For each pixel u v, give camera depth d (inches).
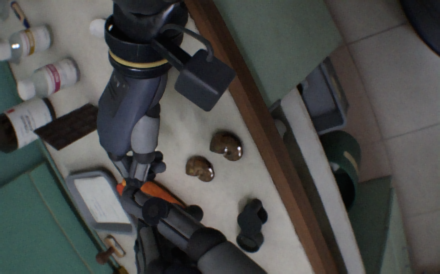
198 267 5.87
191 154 17.71
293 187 15.78
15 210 23.47
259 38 20.05
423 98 39.62
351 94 45.76
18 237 22.94
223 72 6.86
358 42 41.88
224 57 14.24
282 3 25.55
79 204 26.48
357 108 46.12
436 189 43.27
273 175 15.48
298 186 16.21
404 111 42.09
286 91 20.87
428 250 47.69
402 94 41.29
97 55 18.41
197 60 6.77
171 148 18.33
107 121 11.41
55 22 19.39
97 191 24.43
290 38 24.31
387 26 38.49
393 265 35.50
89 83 19.88
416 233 48.05
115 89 10.83
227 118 15.50
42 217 25.32
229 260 5.68
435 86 37.86
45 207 25.83
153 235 7.11
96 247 28.61
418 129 41.82
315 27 31.01
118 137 11.30
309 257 16.47
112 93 11.00
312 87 48.49
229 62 14.30
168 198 19.22
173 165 18.84
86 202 26.44
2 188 23.05
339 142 44.88
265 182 15.92
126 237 25.90
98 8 16.81
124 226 24.54
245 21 19.28
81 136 17.52
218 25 14.44
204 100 7.00
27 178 25.19
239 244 17.71
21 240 23.08
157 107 11.33
